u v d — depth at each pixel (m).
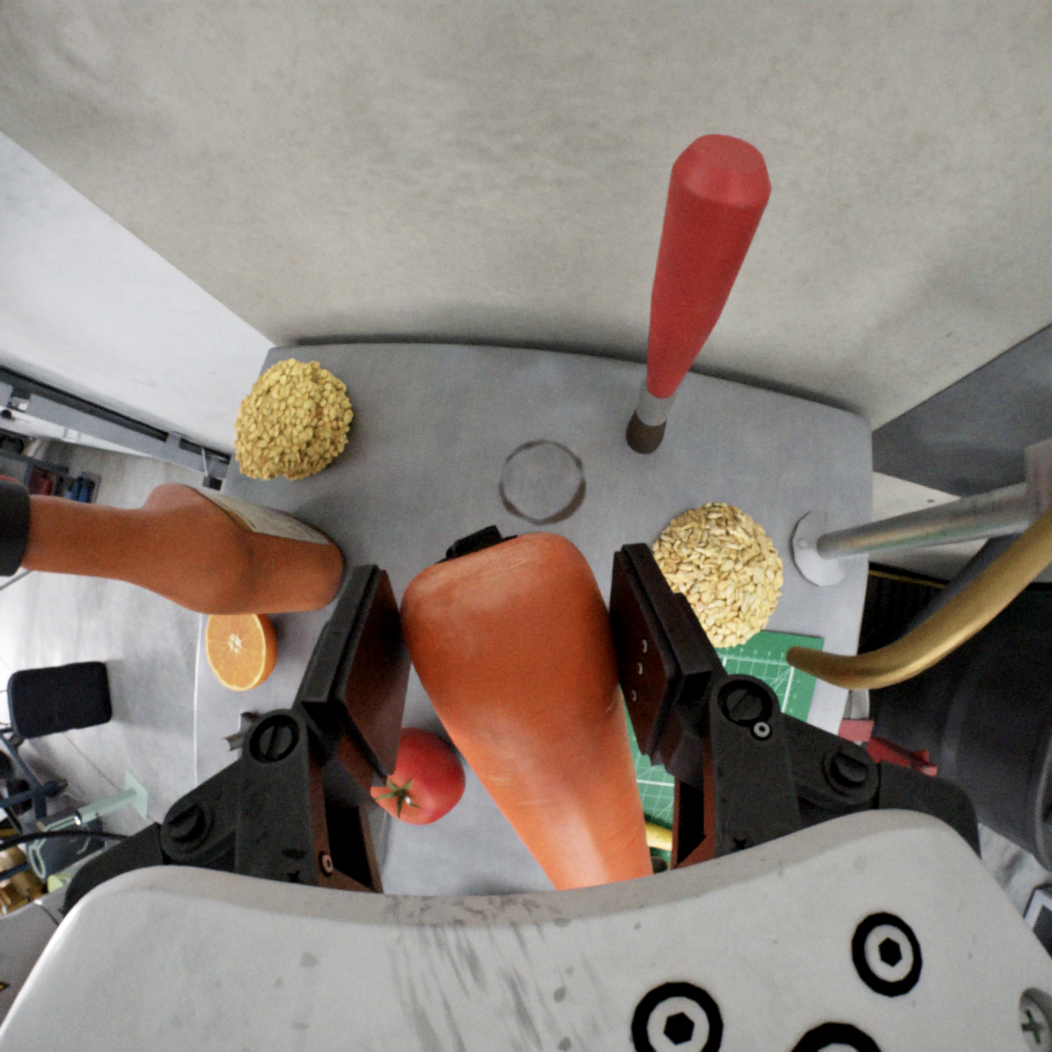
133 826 1.130
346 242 0.189
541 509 0.260
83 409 0.646
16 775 1.092
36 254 0.163
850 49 0.055
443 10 0.067
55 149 0.084
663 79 0.084
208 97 0.085
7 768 1.093
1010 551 0.062
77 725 1.017
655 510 0.252
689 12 0.060
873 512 0.477
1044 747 0.262
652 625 0.070
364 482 0.278
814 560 0.229
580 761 0.080
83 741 1.231
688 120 0.097
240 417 0.251
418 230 0.180
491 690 0.075
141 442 0.822
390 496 0.274
